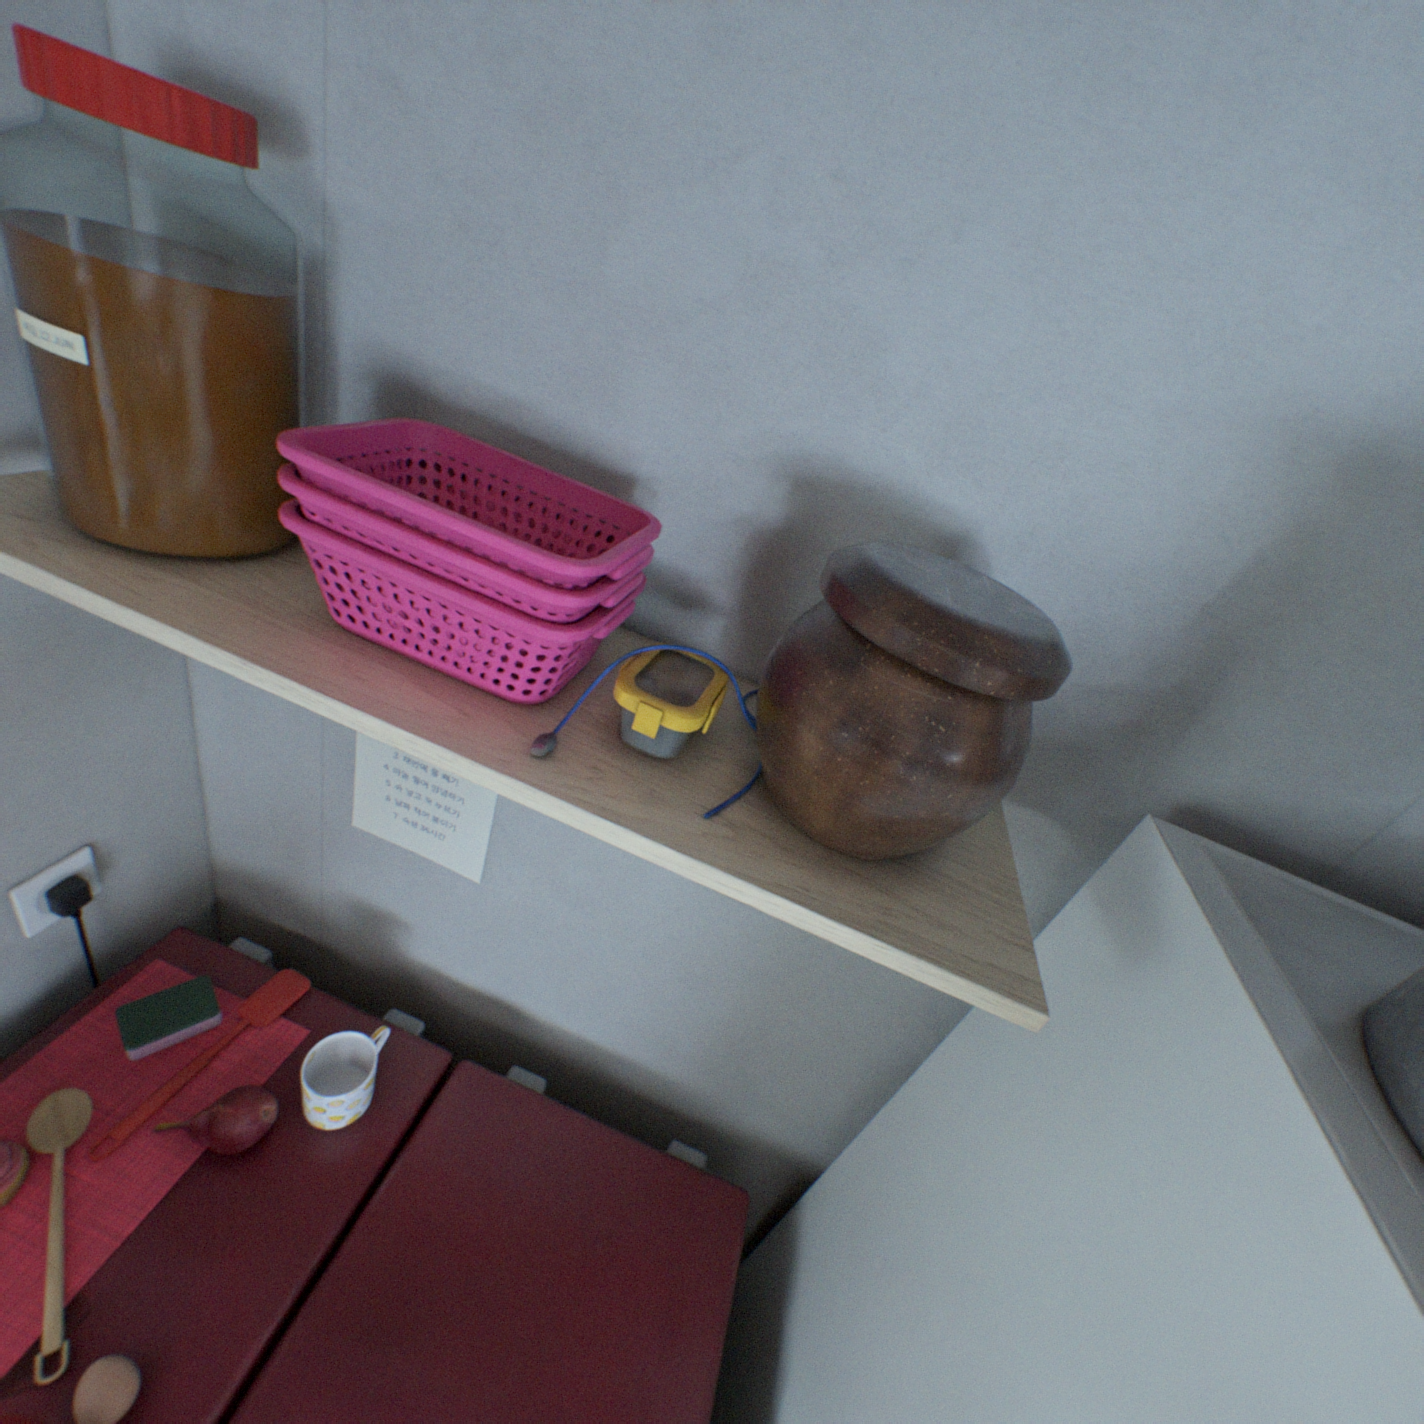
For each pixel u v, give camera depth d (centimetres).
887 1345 62.0
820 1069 91.8
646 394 56.5
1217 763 59.0
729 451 56.9
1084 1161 47.9
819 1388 70.7
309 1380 64.6
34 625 66.5
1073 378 48.6
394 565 44.0
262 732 88.1
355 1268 72.1
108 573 47.9
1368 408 45.3
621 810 44.9
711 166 48.1
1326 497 48.2
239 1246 70.6
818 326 51.1
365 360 61.1
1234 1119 38.3
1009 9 40.8
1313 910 52.3
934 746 39.6
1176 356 46.6
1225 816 61.0
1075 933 60.2
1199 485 49.7
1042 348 48.2
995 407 50.6
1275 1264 33.1
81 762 77.2
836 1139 98.2
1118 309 46.2
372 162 53.4
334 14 49.5
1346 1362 28.8
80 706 74.4
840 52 43.6
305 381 63.6
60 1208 67.5
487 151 51.1
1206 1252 36.6
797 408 54.1
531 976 98.2
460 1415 65.9
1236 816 60.7
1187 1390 34.6
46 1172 70.3
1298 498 48.6
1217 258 43.7
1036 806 65.2
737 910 81.7
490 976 100.8
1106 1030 51.3
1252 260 43.3
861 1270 72.4
